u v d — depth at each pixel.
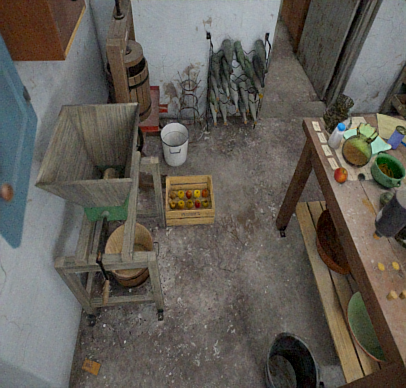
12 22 0.962
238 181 2.368
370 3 2.285
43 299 1.250
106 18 2.114
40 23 0.972
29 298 1.137
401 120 1.566
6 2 0.920
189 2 2.089
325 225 1.853
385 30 2.369
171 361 1.592
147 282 1.849
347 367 1.398
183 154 2.365
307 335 1.698
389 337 0.936
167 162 2.428
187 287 1.840
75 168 1.240
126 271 1.869
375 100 2.867
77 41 1.770
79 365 1.562
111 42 1.491
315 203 1.971
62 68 1.527
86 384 1.513
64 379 1.454
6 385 1.248
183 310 1.756
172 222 2.068
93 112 1.275
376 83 2.726
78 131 1.307
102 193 1.113
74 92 1.698
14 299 1.037
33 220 1.184
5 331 0.982
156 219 2.124
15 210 0.621
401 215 0.968
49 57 1.054
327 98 2.989
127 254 1.245
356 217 1.183
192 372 1.565
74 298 1.615
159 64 2.403
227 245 2.026
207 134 2.680
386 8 2.244
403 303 0.983
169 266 1.918
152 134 2.613
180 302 1.783
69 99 1.616
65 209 1.519
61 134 1.193
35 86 1.235
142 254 1.296
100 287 1.815
